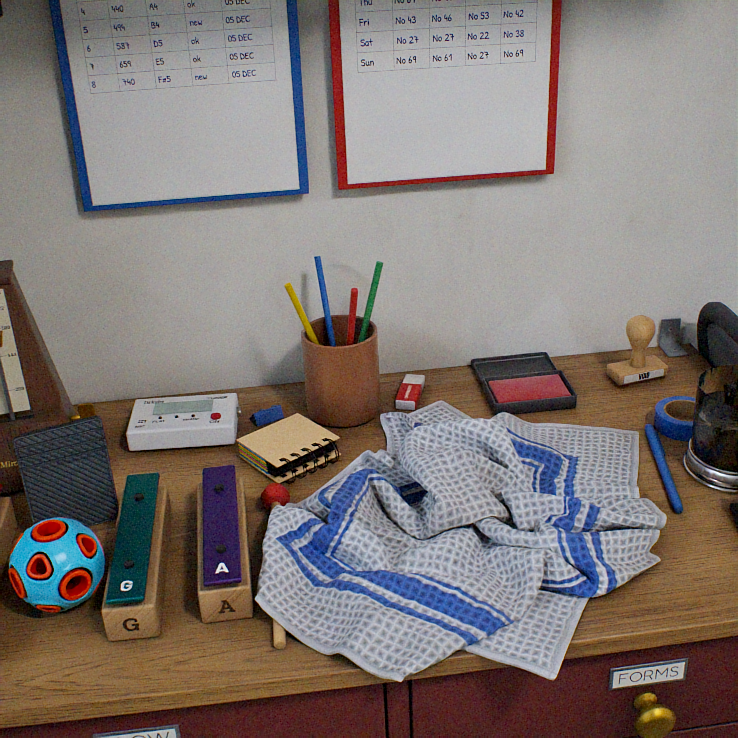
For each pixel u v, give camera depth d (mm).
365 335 1080
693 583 838
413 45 1000
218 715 789
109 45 963
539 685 818
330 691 792
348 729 814
